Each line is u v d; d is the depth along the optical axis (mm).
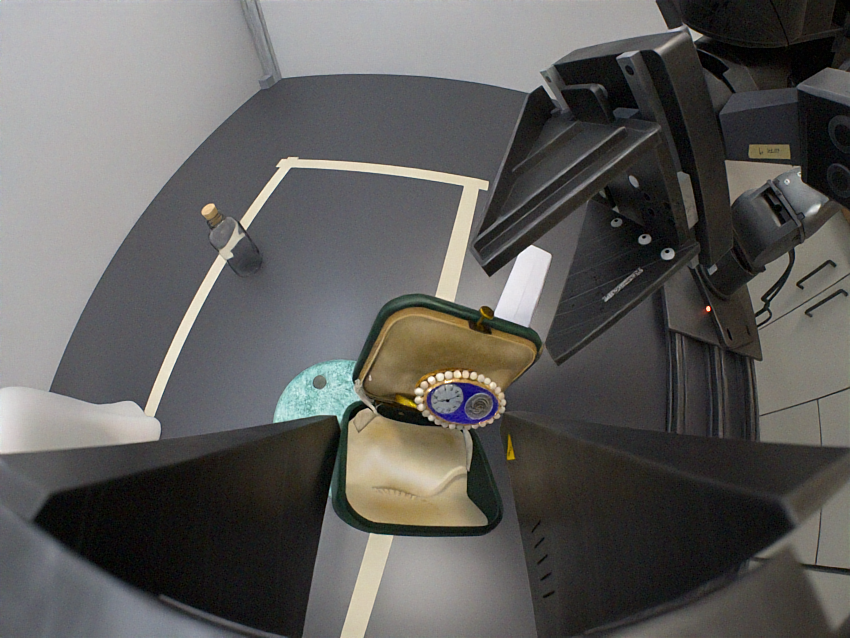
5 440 97
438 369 103
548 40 401
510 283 231
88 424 183
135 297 333
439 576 212
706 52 65
